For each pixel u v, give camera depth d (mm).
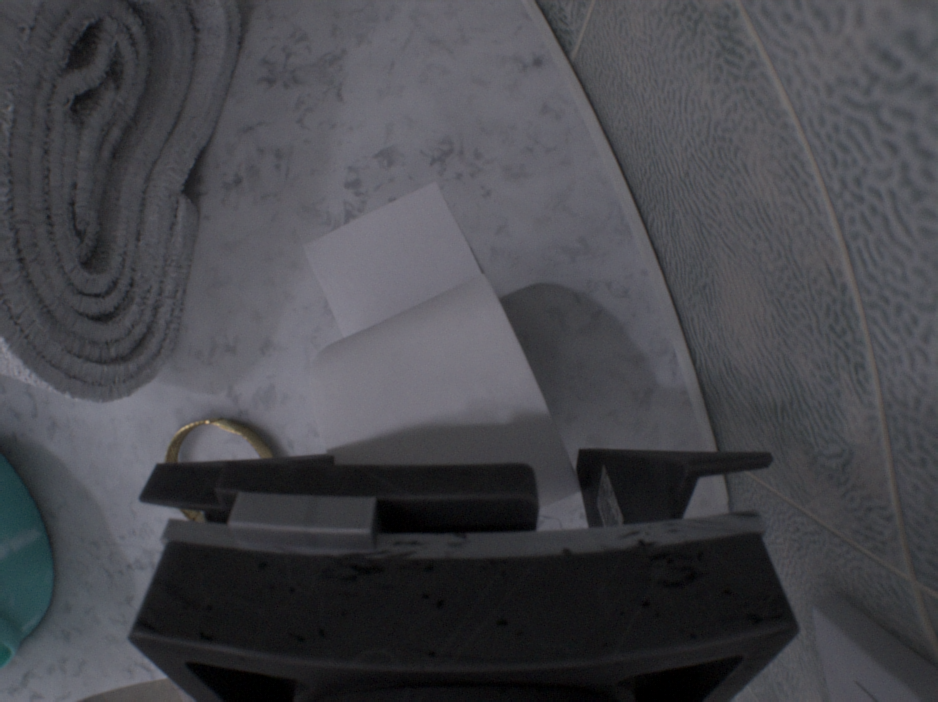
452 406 152
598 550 72
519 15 217
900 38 64
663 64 141
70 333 167
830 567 142
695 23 112
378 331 174
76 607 256
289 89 224
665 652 57
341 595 66
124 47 173
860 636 120
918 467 90
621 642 59
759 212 128
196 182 230
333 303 229
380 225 228
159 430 241
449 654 59
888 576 111
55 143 147
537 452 152
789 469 161
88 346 178
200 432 240
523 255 228
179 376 238
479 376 153
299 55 223
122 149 187
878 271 86
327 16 220
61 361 158
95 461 245
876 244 84
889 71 67
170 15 182
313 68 223
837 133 83
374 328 179
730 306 172
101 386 182
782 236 121
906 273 79
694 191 164
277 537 72
